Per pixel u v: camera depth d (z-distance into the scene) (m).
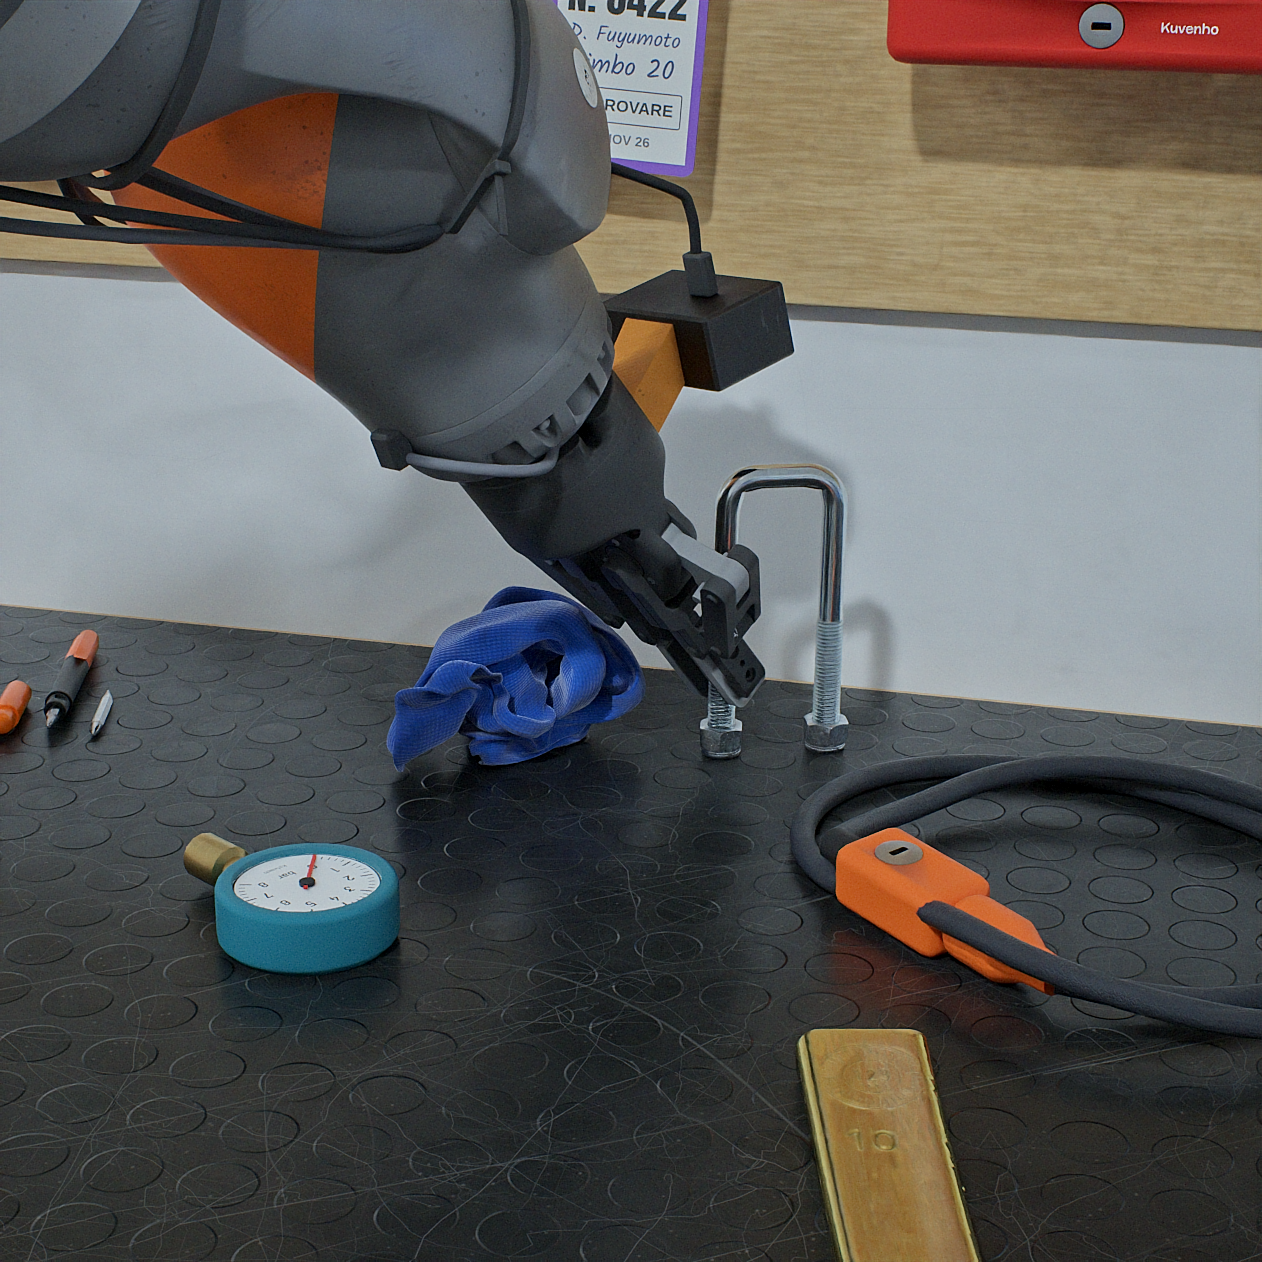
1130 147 0.986
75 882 0.880
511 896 0.872
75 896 0.869
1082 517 1.055
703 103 1.026
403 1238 0.660
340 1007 0.789
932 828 0.934
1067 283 1.011
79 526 1.190
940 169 1.009
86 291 1.146
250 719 1.042
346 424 1.133
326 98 0.747
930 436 1.061
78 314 1.151
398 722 0.954
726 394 1.079
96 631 1.153
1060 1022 0.783
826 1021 0.782
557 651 0.991
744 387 1.076
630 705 1.005
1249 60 0.904
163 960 0.820
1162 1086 0.744
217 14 0.645
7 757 0.997
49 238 1.129
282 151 0.749
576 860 0.902
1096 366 1.031
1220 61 0.907
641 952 0.829
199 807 0.948
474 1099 0.733
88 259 1.127
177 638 1.144
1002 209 1.008
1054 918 0.858
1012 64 0.930
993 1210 0.676
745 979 0.810
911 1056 0.731
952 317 1.041
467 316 0.798
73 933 0.840
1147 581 1.057
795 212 1.031
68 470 1.181
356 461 1.139
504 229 0.734
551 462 0.860
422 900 0.868
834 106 1.012
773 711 1.056
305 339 0.801
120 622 1.167
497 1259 0.651
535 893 0.874
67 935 0.838
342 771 0.985
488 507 0.892
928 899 0.815
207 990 0.800
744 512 1.096
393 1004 0.791
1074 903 0.870
